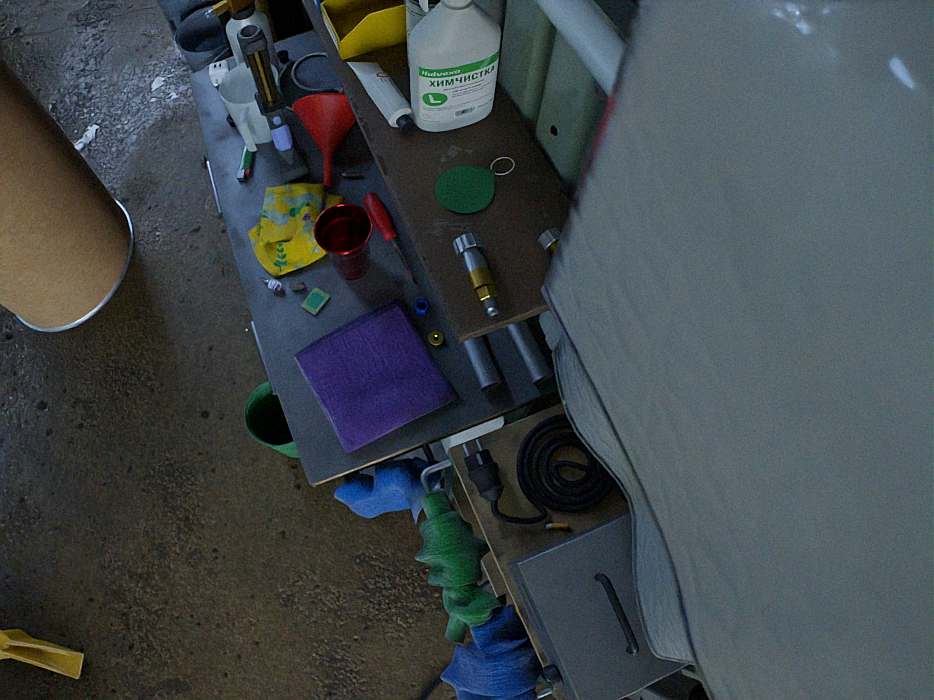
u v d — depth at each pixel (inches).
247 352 75.90
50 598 65.60
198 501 70.30
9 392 73.31
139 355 75.51
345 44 31.26
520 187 29.93
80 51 92.14
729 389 7.80
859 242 4.67
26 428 71.93
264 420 69.12
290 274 42.48
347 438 38.29
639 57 6.56
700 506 9.86
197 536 69.08
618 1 18.50
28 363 74.69
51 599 65.57
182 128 86.34
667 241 7.94
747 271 6.48
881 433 5.09
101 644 64.33
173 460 71.64
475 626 33.71
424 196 29.63
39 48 92.40
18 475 70.05
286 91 47.49
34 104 54.38
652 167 7.52
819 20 4.34
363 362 40.28
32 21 94.37
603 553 28.40
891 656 5.77
